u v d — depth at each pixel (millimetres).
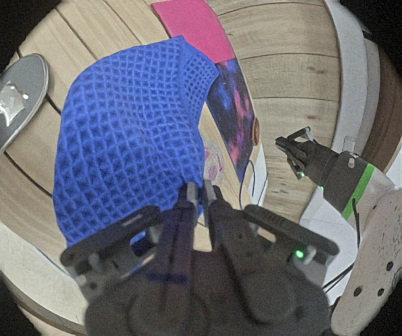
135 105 100
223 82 223
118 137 78
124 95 88
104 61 62
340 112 224
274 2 84
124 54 74
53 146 61
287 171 602
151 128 112
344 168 125
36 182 54
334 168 140
